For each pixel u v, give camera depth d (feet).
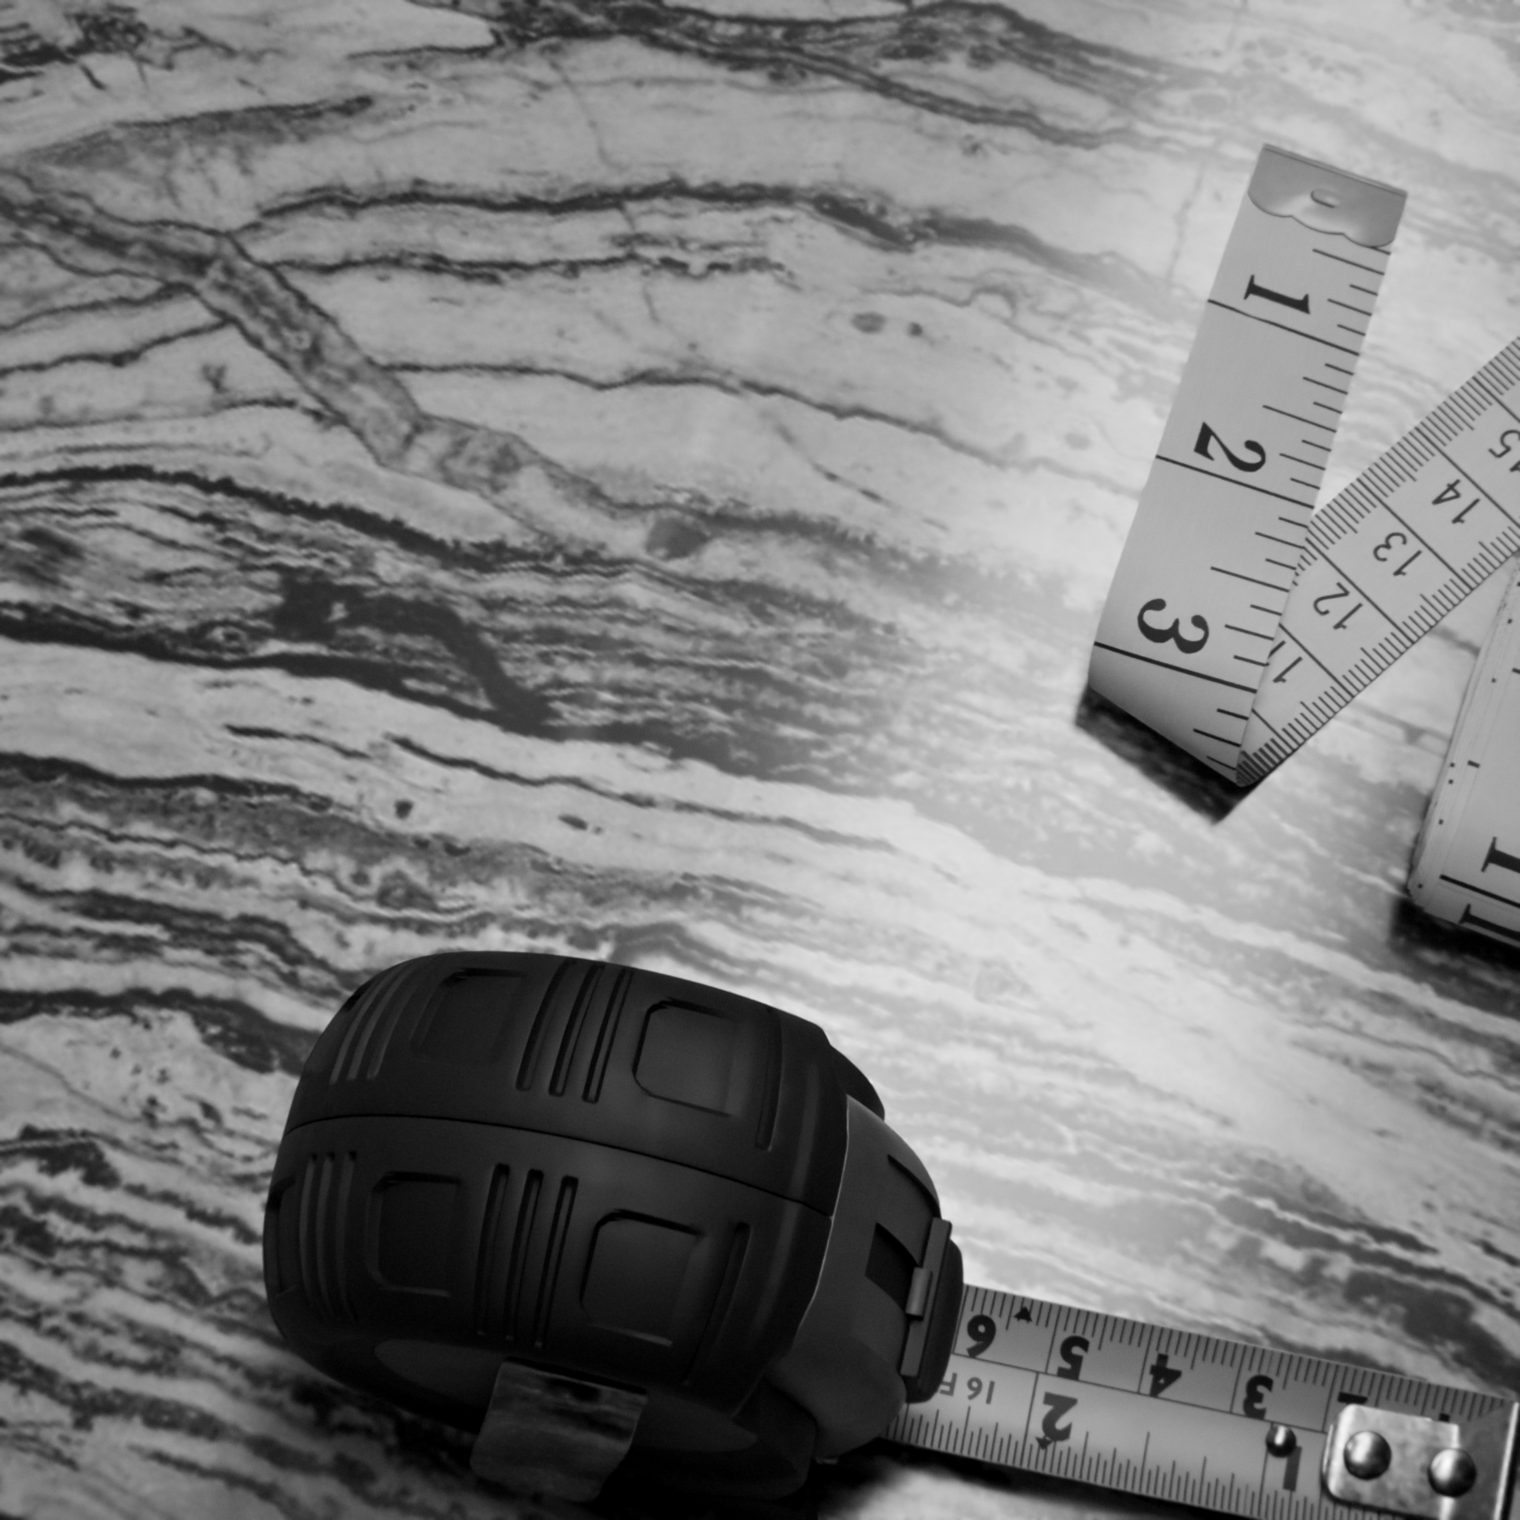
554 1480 1.270
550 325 1.471
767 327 1.470
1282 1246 1.337
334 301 1.475
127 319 1.472
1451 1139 1.351
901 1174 1.179
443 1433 1.314
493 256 1.482
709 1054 1.133
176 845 1.393
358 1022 1.179
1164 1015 1.369
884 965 1.376
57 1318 1.329
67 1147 1.352
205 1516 1.303
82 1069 1.362
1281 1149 1.350
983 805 1.398
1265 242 1.472
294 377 1.463
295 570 1.433
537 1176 1.114
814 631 1.424
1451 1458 1.281
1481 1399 1.291
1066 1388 1.300
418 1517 1.303
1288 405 1.430
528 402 1.459
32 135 1.503
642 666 1.419
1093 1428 1.294
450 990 1.161
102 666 1.419
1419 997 1.371
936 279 1.477
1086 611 1.426
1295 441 1.419
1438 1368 1.321
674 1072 1.128
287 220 1.488
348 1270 1.134
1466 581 1.428
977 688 1.415
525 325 1.471
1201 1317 1.328
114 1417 1.316
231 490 1.445
